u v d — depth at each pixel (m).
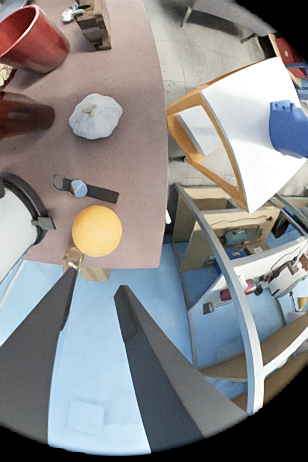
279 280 0.358
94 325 0.738
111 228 0.176
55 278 0.724
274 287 0.381
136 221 0.238
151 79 0.113
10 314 0.338
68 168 0.193
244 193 0.303
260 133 0.187
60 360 0.494
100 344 0.616
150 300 0.861
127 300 0.056
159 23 0.282
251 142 0.211
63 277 0.052
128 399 0.262
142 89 0.123
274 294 0.352
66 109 0.143
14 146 0.173
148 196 0.209
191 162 0.789
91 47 0.082
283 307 0.350
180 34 0.326
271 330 0.285
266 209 0.601
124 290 0.064
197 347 0.483
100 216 0.177
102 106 0.110
